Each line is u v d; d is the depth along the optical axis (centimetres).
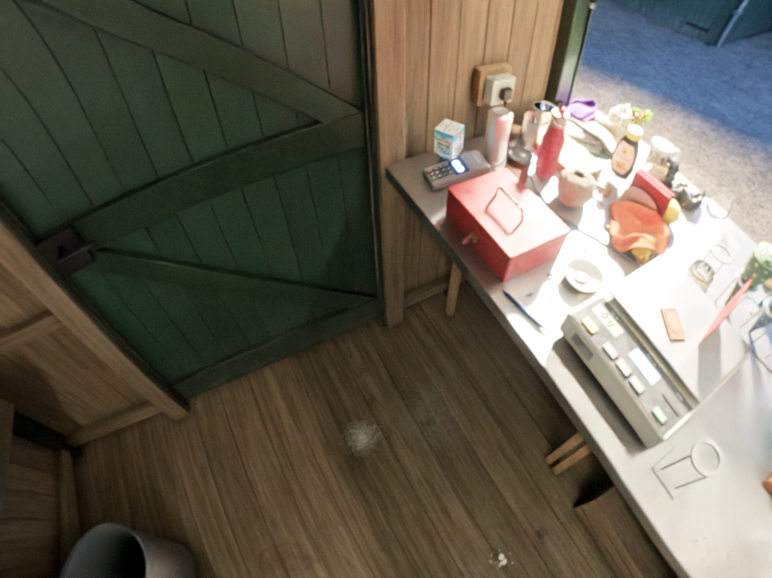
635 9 516.7
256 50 82.4
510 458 153.7
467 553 132.6
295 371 178.5
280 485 149.2
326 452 157.4
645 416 66.0
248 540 135.6
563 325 81.8
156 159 89.6
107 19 59.9
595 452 72.2
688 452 67.2
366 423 164.4
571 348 82.8
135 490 144.2
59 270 89.8
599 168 113.6
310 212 127.0
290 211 122.9
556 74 123.9
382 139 110.4
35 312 98.1
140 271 107.9
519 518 139.3
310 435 161.5
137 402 153.1
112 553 109.3
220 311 139.7
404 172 116.7
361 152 119.1
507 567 128.3
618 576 118.4
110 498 140.9
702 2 430.9
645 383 69.3
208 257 120.2
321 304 164.4
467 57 109.1
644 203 98.9
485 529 137.7
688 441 68.5
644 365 71.4
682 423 64.0
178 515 139.6
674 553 56.6
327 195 125.3
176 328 134.8
